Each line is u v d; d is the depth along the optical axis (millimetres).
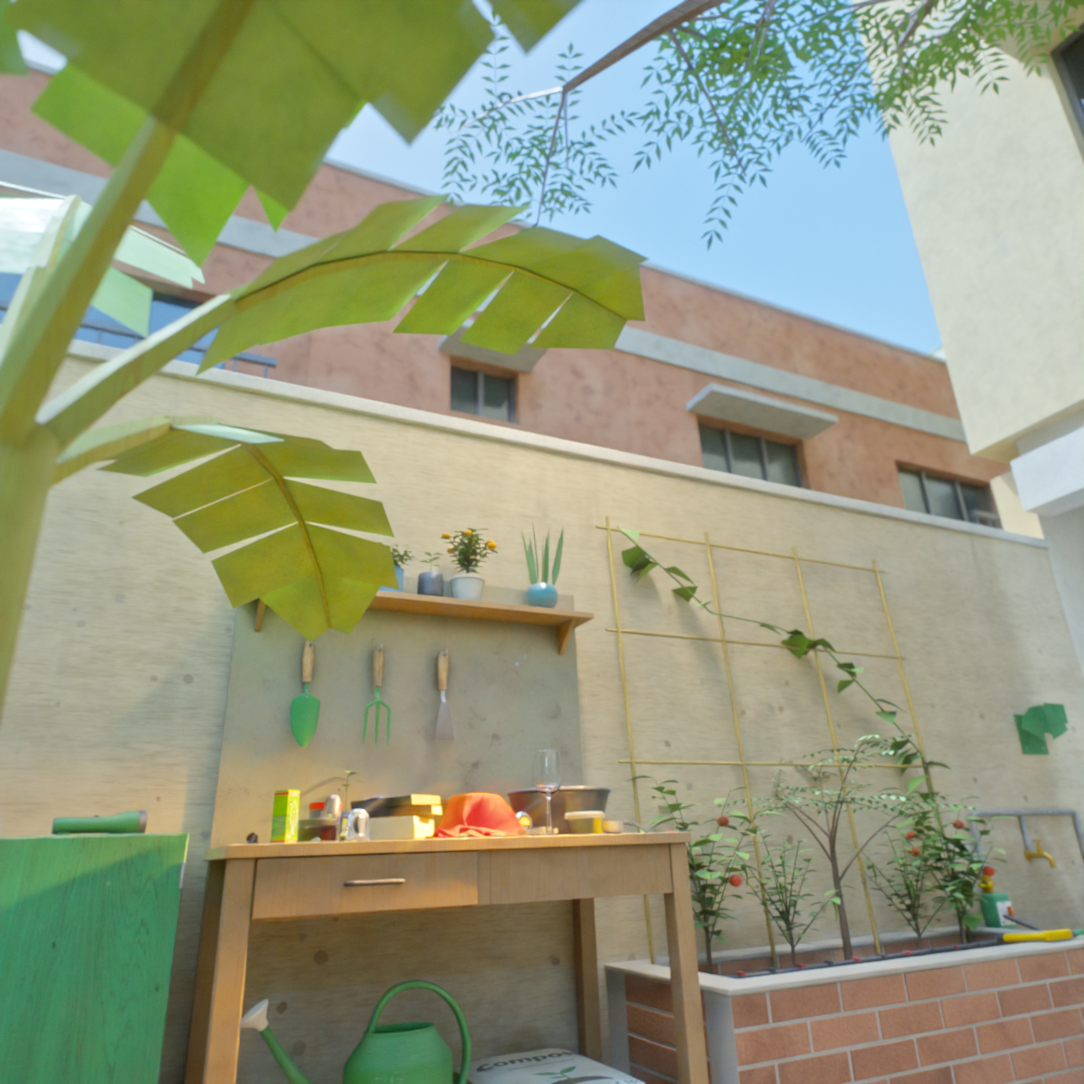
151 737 2059
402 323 1522
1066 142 4258
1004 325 4449
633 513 3029
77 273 744
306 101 783
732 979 1998
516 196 3413
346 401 2633
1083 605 4141
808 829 2870
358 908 1608
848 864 2608
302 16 734
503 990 2219
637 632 2770
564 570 2800
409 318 1517
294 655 2255
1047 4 4285
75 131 830
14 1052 1403
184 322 992
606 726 2655
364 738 2212
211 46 714
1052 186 4297
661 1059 2065
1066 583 4143
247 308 1078
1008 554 4007
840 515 3549
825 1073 1905
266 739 2145
